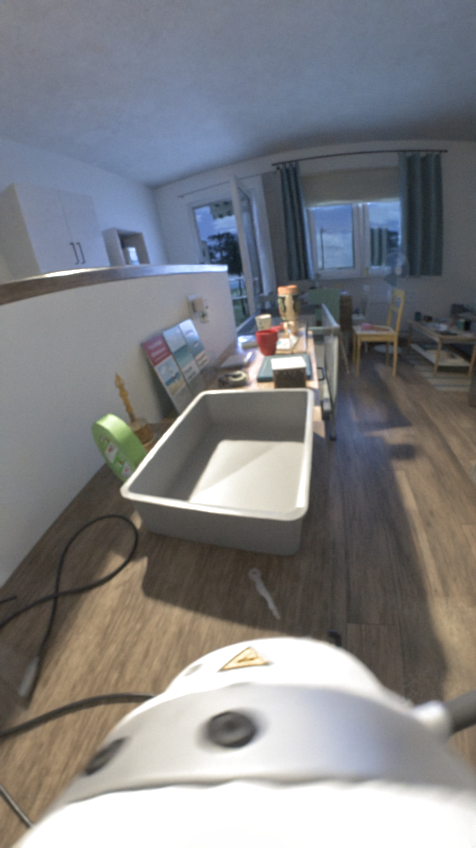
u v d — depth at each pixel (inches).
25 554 12.78
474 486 44.58
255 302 117.43
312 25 25.02
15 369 12.29
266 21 24.62
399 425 67.53
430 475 50.32
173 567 11.12
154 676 7.36
